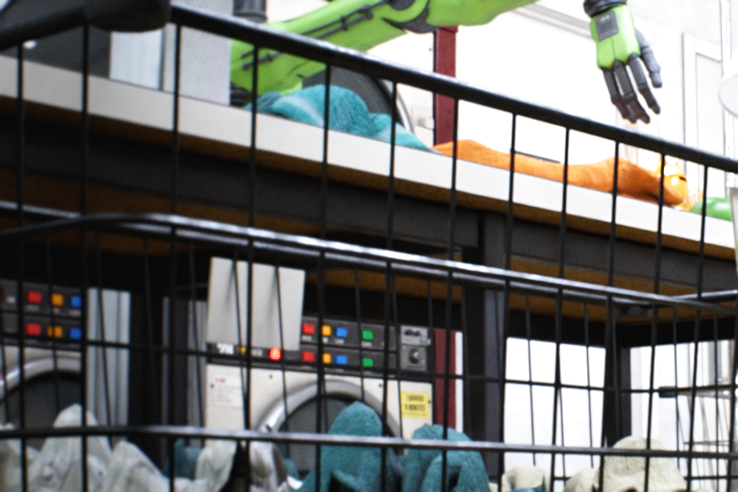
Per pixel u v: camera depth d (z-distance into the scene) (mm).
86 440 858
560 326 1113
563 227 1117
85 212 860
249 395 905
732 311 1267
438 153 1970
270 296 1637
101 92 1594
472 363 2087
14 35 888
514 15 5583
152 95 1643
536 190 2104
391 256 986
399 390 1743
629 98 2509
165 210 2084
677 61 6170
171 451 863
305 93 1933
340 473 1196
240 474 1050
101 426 849
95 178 1650
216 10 1829
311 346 4590
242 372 1578
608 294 1150
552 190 2129
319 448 945
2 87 1504
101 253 2414
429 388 4943
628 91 2509
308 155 1804
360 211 1941
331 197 1907
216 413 4303
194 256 2408
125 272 2438
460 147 2208
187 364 2936
